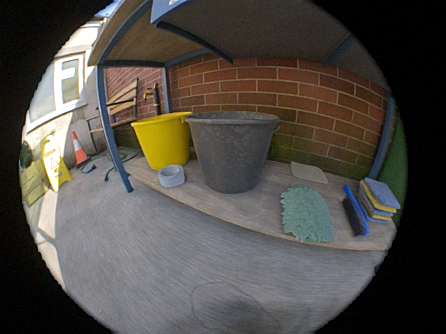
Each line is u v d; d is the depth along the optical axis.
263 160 0.388
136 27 0.190
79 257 0.239
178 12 0.112
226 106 0.697
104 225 0.441
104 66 0.332
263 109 0.602
